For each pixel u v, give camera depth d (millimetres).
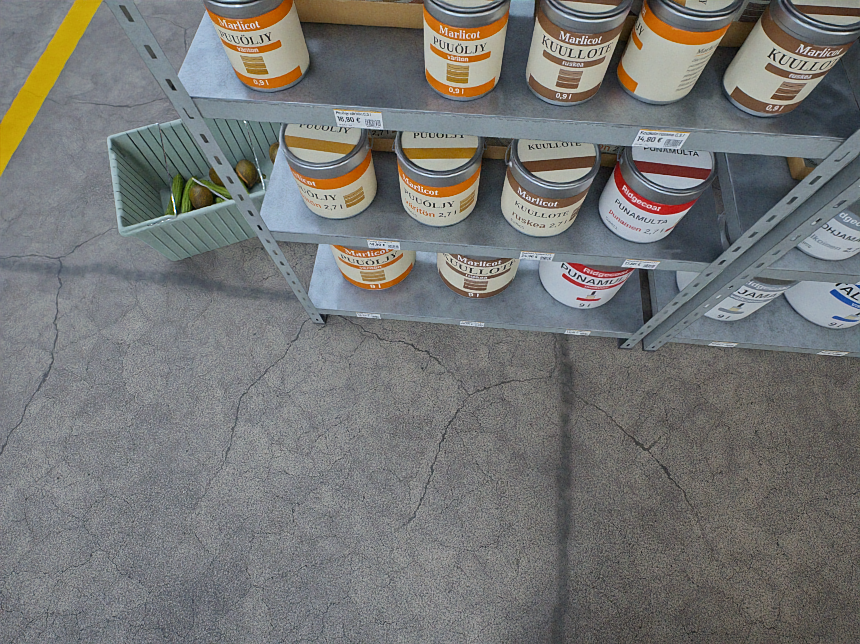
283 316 1464
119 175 1413
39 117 1800
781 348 1312
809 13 539
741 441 1310
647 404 1352
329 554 1198
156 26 2009
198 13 2042
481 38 572
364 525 1225
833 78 674
